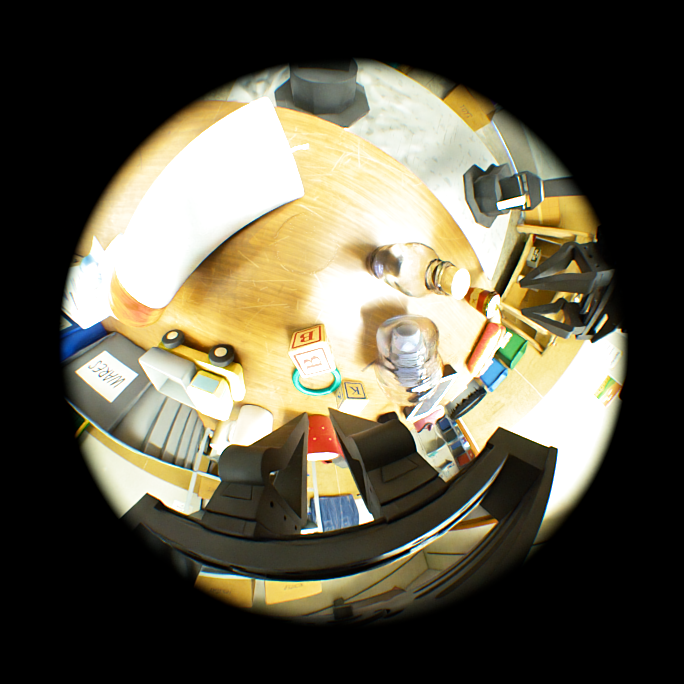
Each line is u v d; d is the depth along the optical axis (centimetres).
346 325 16.7
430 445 252.9
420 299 16.0
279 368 18.8
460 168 11.2
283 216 8.8
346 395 19.7
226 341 14.8
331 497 110.8
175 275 5.3
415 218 10.1
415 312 17.1
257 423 20.5
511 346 71.0
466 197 16.3
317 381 21.5
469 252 12.3
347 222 10.1
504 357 79.4
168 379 10.9
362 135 8.9
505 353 76.1
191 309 11.0
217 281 10.5
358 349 19.1
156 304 5.5
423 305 16.6
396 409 33.1
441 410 39.1
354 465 5.9
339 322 16.3
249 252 10.0
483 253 27.1
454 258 12.9
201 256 6.1
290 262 11.6
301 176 6.6
